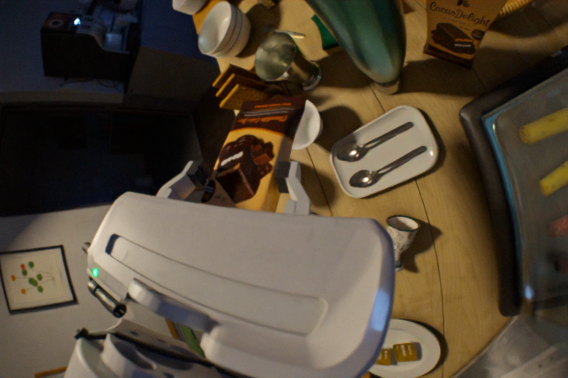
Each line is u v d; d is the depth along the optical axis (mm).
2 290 445
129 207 130
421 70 207
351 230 76
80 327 706
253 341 52
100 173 3319
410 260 230
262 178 145
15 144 1569
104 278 90
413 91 221
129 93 1634
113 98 1573
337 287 62
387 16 95
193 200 1688
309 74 310
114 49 1231
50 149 2710
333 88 318
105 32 1162
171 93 1888
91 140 3387
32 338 442
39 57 1038
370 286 56
